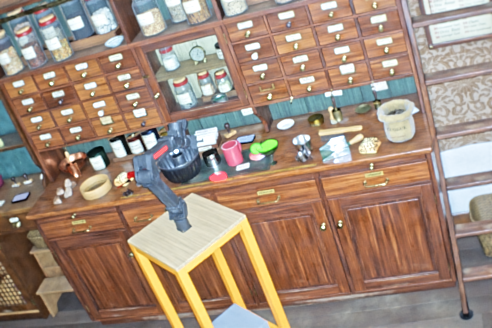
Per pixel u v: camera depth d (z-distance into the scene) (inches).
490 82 133.60
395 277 138.37
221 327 137.62
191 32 129.51
